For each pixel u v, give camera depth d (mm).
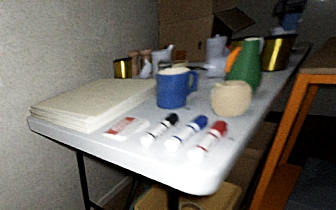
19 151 779
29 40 685
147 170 386
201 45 935
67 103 653
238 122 426
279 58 642
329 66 534
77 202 1105
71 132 538
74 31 792
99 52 908
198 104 544
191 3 875
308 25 1500
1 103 682
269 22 1631
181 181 339
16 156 776
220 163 326
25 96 732
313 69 545
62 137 576
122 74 827
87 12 807
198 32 921
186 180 332
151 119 517
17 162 786
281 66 652
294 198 787
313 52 1542
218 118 457
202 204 903
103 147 456
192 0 866
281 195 923
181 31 968
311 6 1452
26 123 765
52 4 703
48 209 971
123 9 931
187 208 910
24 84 717
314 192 793
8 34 636
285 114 628
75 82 865
